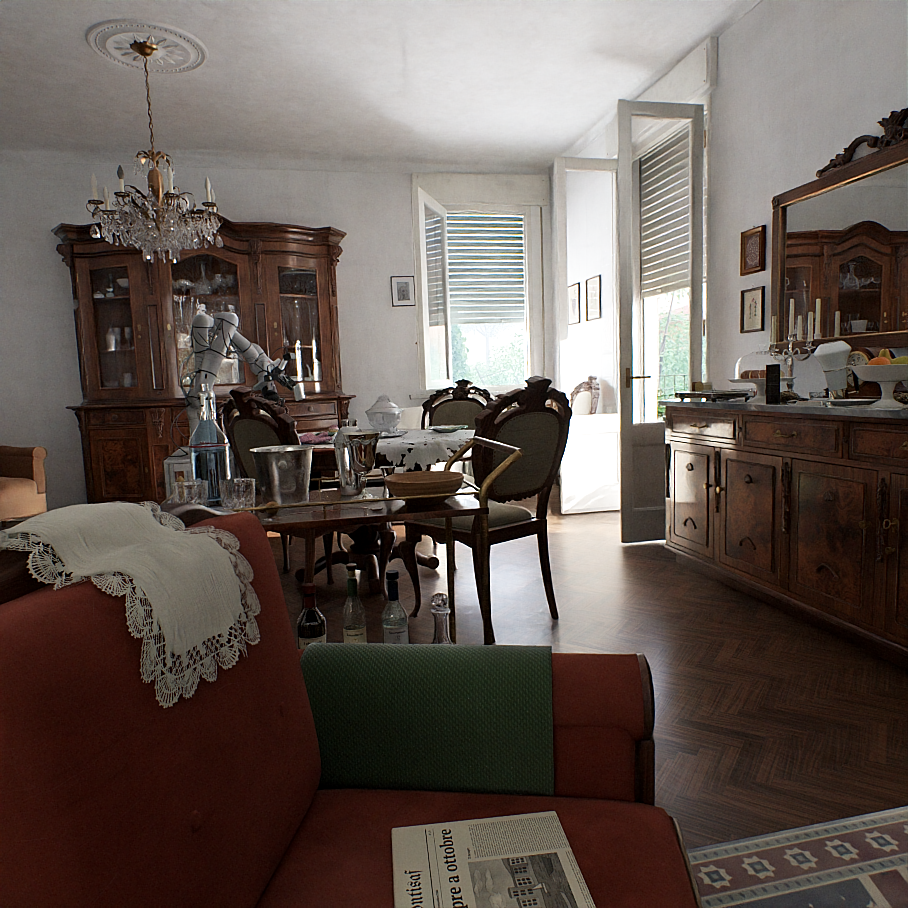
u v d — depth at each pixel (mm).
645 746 1088
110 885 609
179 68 4366
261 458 1705
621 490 4293
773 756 1925
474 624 3048
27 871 574
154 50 4071
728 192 3999
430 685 1111
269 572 1021
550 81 4778
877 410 2406
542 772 1092
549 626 2990
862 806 1693
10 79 4454
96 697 629
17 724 569
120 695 656
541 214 6698
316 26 3933
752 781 1812
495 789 1107
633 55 4432
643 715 1071
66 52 4129
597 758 1092
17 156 5697
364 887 865
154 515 996
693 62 4164
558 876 858
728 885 1441
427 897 831
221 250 5691
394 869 881
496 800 1048
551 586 3086
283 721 961
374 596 3500
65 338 5927
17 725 569
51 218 5808
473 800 1049
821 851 1532
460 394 4375
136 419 5664
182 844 698
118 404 5640
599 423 5341
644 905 827
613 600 3304
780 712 2170
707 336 4290
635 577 3665
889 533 2425
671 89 4417
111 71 4394
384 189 6376
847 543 2611
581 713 1083
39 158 5736
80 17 3751
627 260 4155
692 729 2086
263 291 5787
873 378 2497
